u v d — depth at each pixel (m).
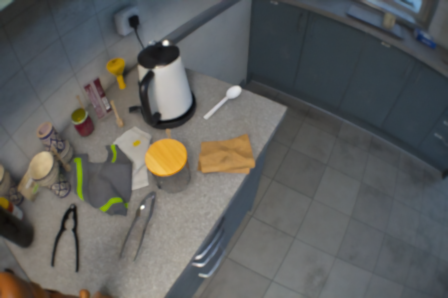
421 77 1.280
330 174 1.727
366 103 1.709
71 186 0.658
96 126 0.791
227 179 0.681
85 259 0.537
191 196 0.652
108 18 0.739
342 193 1.637
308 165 1.772
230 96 0.859
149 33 0.970
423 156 1.730
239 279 1.328
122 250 0.549
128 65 0.946
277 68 1.958
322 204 1.595
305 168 1.758
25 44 0.507
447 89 1.188
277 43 1.785
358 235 1.452
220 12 1.344
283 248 1.433
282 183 1.692
